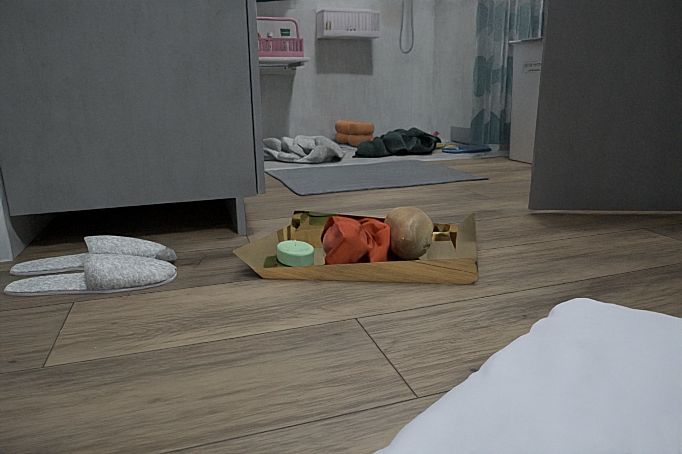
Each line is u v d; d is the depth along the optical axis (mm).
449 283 810
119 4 900
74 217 1273
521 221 1183
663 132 1165
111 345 625
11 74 874
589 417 309
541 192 1228
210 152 1024
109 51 915
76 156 945
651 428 293
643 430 290
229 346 622
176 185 1020
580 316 507
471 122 2218
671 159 1182
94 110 934
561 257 930
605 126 1172
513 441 296
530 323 672
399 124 3080
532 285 801
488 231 1104
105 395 521
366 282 823
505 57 2203
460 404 365
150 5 916
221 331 661
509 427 313
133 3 906
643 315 495
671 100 1143
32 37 869
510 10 2184
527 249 979
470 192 1516
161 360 590
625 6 1094
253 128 1050
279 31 2705
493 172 1867
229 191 1058
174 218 1250
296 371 565
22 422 476
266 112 2800
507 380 384
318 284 817
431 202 1389
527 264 896
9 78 874
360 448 441
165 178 1009
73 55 898
